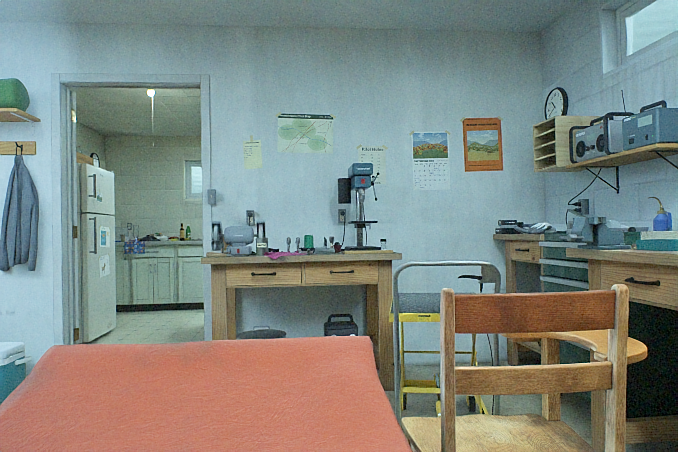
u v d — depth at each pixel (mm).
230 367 1067
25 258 3306
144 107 5426
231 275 2961
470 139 3684
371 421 854
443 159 3663
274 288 3534
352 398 922
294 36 3568
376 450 763
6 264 3313
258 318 3521
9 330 3358
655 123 2275
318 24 3535
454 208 3667
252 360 1086
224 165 3510
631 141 2425
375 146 3615
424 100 3655
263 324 3523
